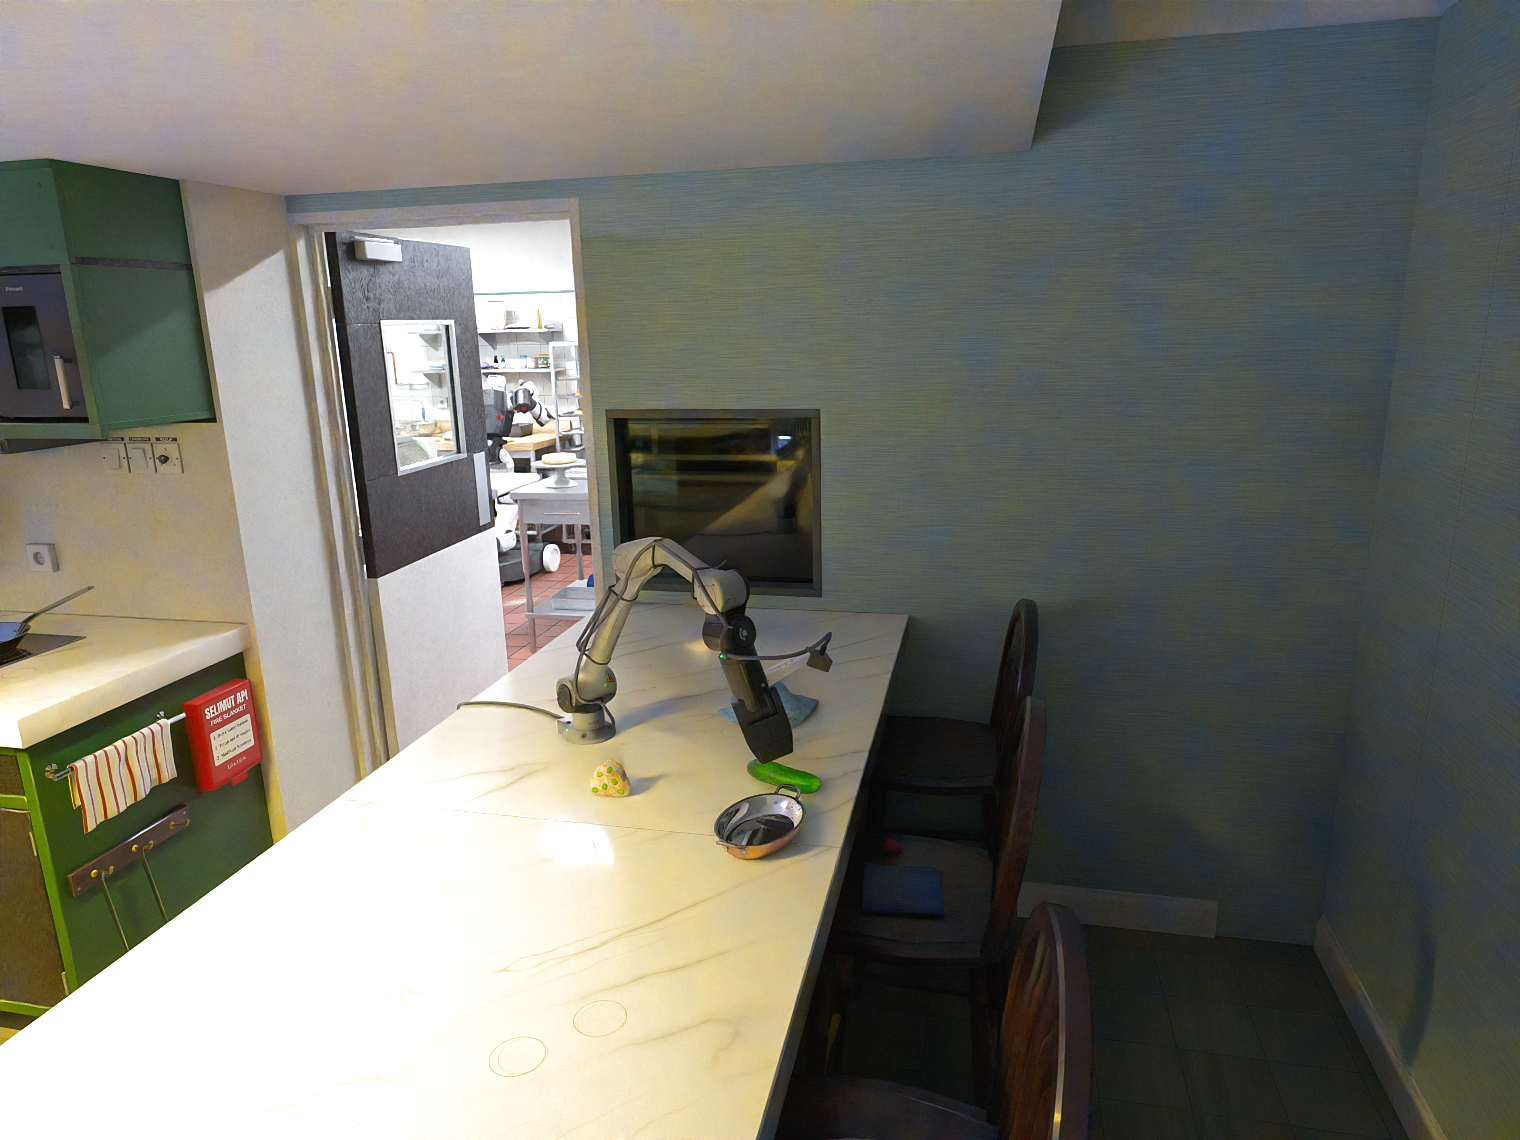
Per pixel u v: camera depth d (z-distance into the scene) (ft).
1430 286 7.183
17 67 4.822
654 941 4.410
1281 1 7.280
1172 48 7.598
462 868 5.044
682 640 8.583
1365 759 8.092
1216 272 7.906
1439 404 6.973
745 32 4.533
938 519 8.897
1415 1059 6.999
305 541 10.023
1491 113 6.375
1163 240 7.936
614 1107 3.480
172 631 9.202
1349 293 7.731
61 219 7.367
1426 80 7.284
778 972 4.180
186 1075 3.679
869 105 6.149
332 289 10.129
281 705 9.760
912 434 8.764
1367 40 7.306
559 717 6.911
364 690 10.951
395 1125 3.425
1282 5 7.300
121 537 9.469
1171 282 7.997
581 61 4.962
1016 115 6.567
